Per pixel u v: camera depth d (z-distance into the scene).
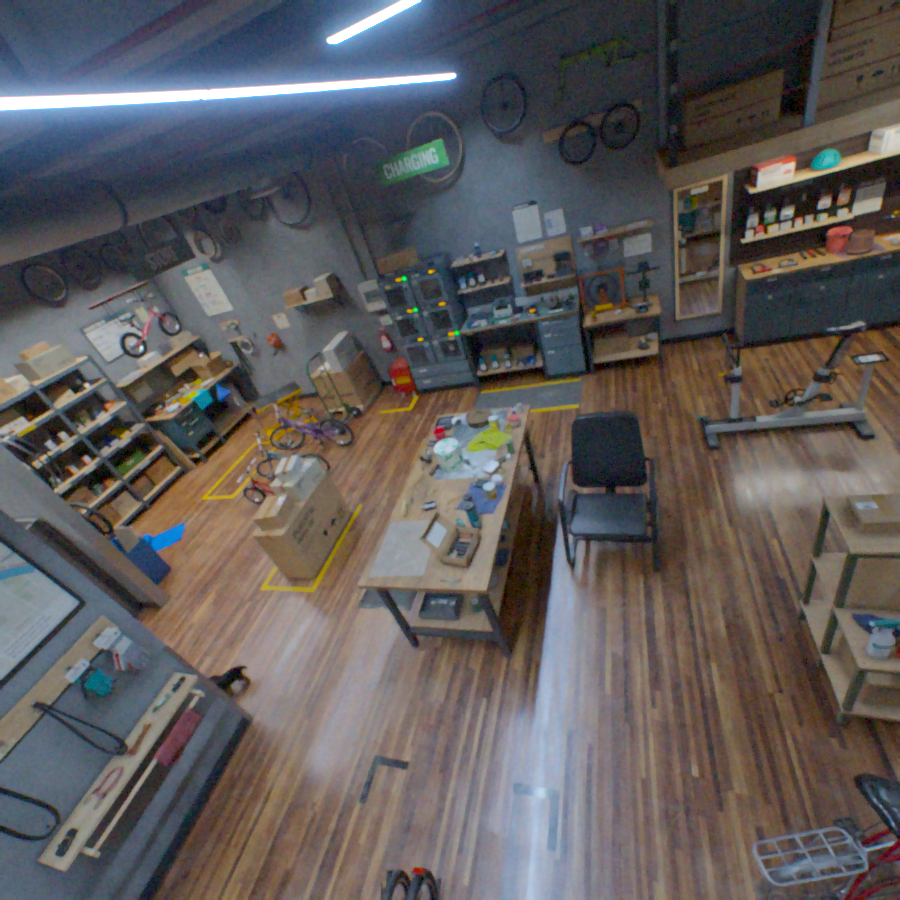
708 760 2.478
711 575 3.305
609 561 3.655
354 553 4.609
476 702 3.081
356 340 7.197
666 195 5.028
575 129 4.842
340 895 2.491
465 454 3.882
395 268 5.921
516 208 5.470
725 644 2.910
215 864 2.788
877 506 2.135
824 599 2.954
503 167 5.239
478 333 6.024
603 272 5.420
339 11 1.550
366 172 5.514
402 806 2.726
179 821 2.944
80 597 2.503
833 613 2.359
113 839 2.604
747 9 4.079
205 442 7.581
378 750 3.020
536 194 5.327
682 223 5.140
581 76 4.592
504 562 3.634
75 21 2.005
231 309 7.398
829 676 2.487
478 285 6.057
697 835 2.266
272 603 4.386
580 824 2.422
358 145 5.464
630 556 3.634
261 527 4.257
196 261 7.009
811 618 2.736
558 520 4.160
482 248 5.857
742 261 5.224
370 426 6.644
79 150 2.092
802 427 4.177
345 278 6.581
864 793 1.625
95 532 4.301
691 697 2.733
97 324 6.601
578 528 3.395
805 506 3.526
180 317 7.773
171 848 2.883
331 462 6.161
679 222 5.141
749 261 5.209
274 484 4.501
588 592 3.491
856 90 3.772
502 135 5.052
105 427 6.599
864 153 4.406
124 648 2.595
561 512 3.486
